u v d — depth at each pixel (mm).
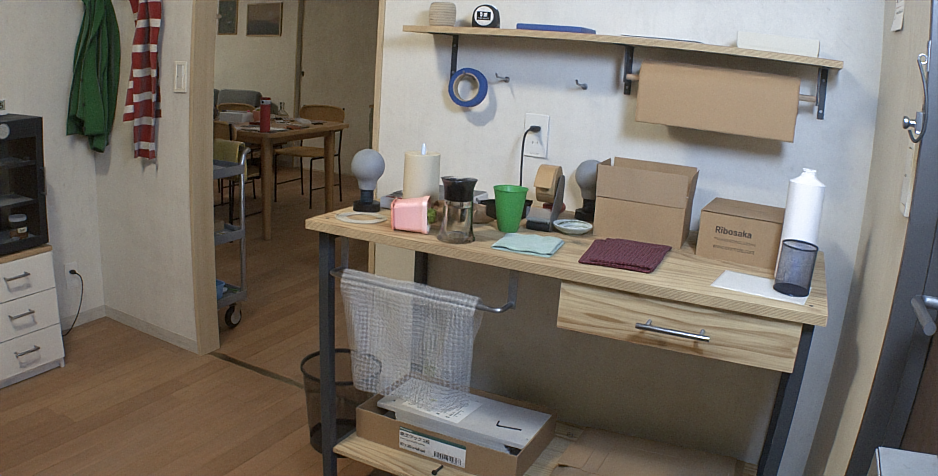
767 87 1590
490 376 2236
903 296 927
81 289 2992
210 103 2688
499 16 1916
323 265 1783
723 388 1906
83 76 2663
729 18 1725
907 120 888
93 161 2963
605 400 2076
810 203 1372
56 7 2615
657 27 1815
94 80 2692
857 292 1522
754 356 1329
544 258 1530
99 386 2465
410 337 2344
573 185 2003
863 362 1204
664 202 1667
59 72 2704
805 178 1386
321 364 1850
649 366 1996
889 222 1184
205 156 2714
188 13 2548
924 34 959
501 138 2074
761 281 1435
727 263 1565
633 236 1716
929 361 893
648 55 1841
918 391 921
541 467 1873
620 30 1861
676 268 1507
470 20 2048
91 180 2969
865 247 1509
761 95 1596
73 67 2729
